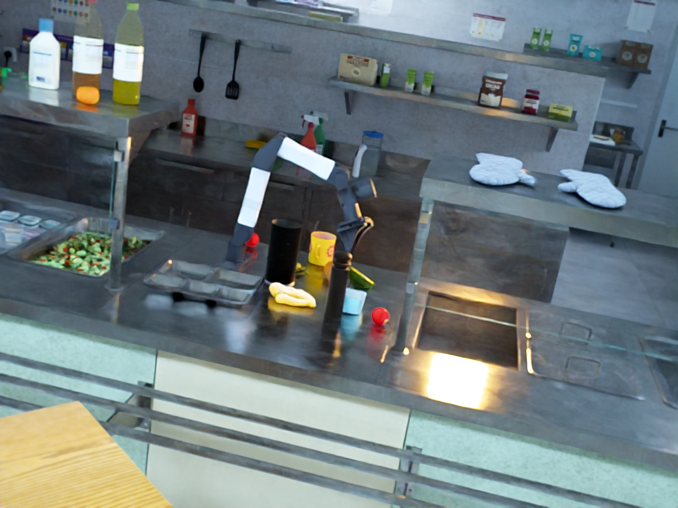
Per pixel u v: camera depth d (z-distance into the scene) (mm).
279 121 4618
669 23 7158
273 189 4133
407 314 2248
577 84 4257
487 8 7410
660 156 7484
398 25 7601
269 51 4516
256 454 2231
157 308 2322
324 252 2854
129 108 2363
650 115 7401
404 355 2279
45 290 2320
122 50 2352
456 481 2137
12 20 4752
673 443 2036
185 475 2295
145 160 4221
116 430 1953
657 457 1995
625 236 2051
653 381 2376
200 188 4207
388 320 2501
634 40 7250
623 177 7599
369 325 2442
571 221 2066
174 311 2321
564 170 2394
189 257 2752
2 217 2945
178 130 4683
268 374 2136
